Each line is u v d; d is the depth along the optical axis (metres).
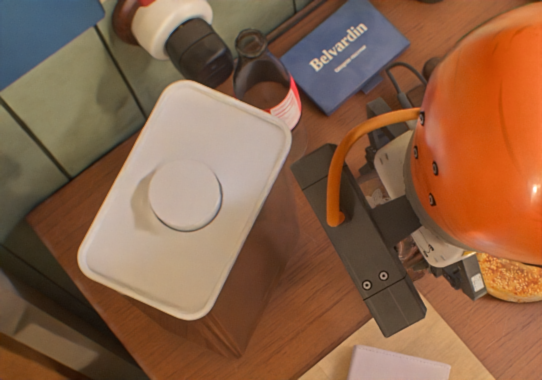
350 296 0.868
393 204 0.565
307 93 0.899
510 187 0.391
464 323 0.863
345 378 0.846
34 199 0.885
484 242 0.435
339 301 0.867
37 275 1.025
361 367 0.828
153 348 0.856
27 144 0.801
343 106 0.911
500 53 0.389
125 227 0.632
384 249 0.559
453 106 0.407
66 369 1.004
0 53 0.210
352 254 0.562
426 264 0.724
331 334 0.860
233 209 0.635
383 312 0.565
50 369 0.928
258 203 0.632
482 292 0.687
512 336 0.860
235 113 0.651
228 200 0.636
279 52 0.924
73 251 0.876
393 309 0.564
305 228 0.883
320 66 0.906
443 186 0.433
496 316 0.865
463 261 0.666
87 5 0.218
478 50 0.397
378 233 0.558
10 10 0.201
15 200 0.863
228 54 0.740
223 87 0.915
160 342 0.857
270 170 0.641
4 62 0.214
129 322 0.861
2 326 0.938
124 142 0.903
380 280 0.562
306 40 0.912
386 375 0.826
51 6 0.209
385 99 0.913
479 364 0.850
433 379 0.826
